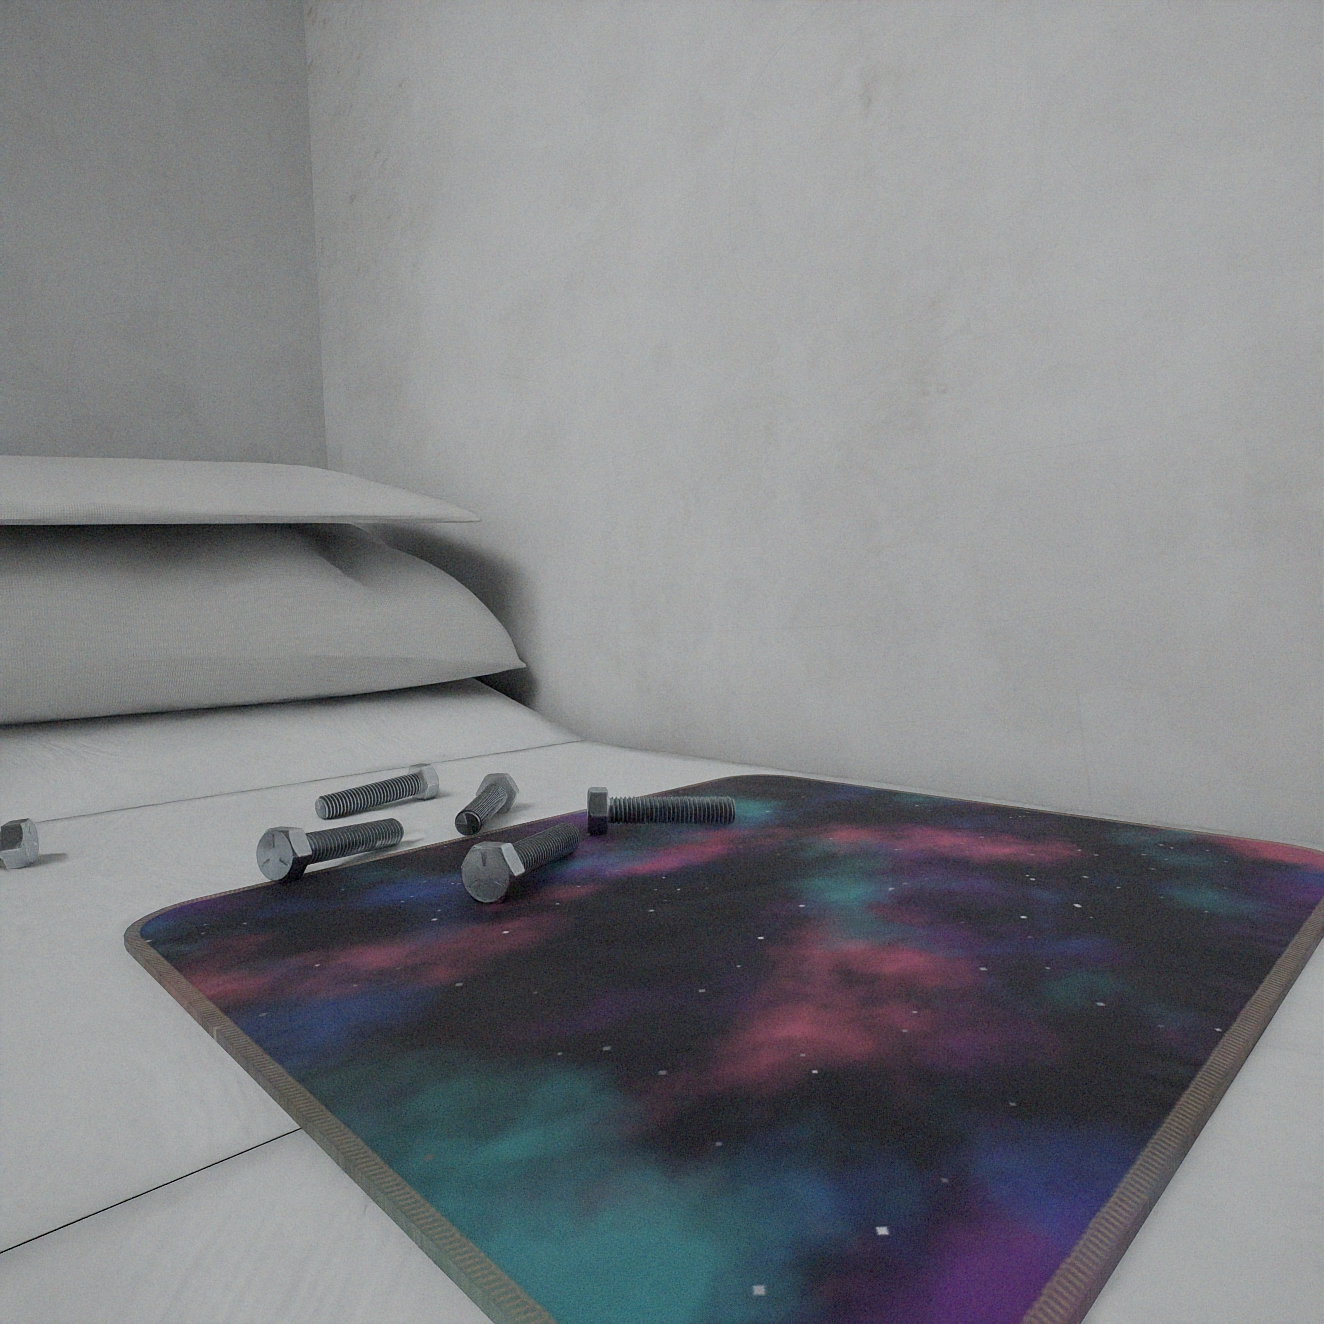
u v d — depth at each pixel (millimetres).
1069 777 437
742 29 566
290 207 1082
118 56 956
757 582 584
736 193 578
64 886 336
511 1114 165
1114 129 404
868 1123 158
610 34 662
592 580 718
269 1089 180
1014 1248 126
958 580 476
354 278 1025
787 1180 143
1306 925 247
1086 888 286
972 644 472
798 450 552
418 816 439
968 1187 140
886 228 496
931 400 481
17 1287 129
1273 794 373
